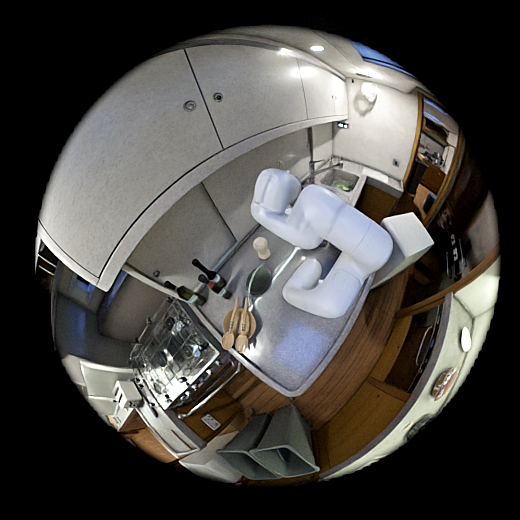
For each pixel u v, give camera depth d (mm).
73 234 91
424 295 758
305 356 539
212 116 243
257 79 215
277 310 682
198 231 656
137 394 364
